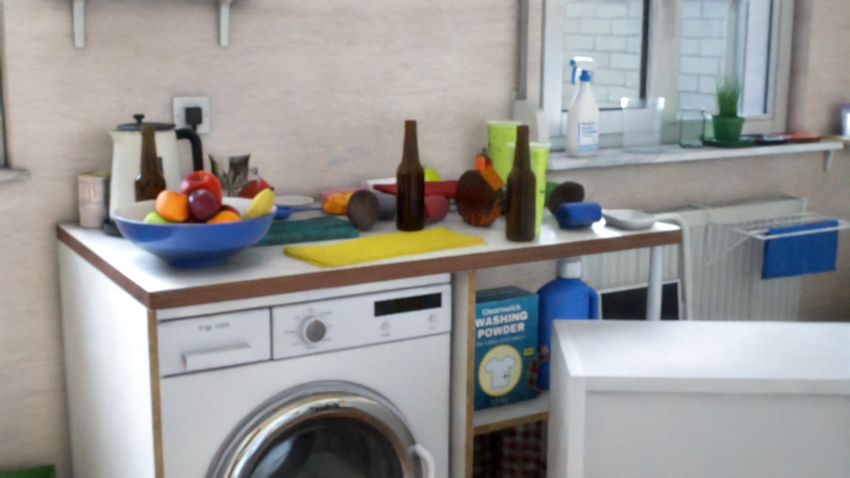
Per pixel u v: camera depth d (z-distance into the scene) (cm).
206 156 248.9
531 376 236.6
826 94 351.7
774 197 341.0
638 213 239.6
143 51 237.4
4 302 231.5
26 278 233.0
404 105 272.9
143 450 188.4
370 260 199.2
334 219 227.1
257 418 195.3
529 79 290.9
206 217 191.0
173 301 178.3
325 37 258.8
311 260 197.9
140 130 216.5
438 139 279.7
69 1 227.6
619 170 312.3
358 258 198.4
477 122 284.8
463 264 206.4
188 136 228.6
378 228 230.7
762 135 342.1
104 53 233.2
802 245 314.8
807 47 344.8
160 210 190.7
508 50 285.9
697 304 321.5
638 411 181.6
